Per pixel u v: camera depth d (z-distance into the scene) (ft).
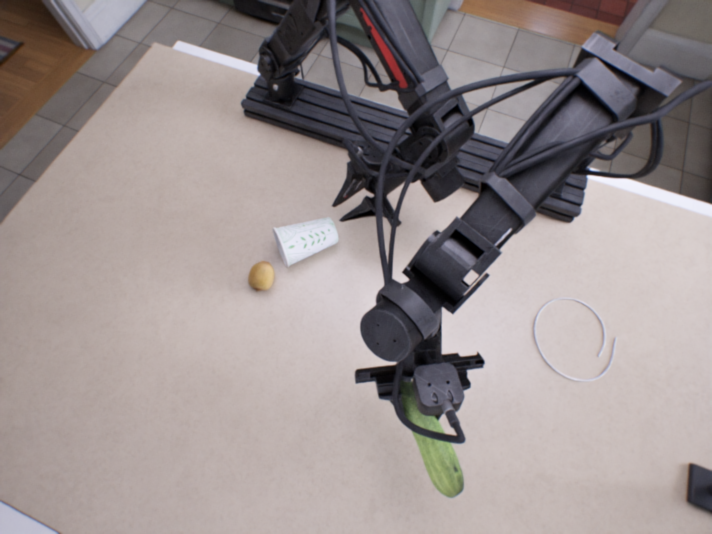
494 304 2.259
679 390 2.077
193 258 2.367
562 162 1.107
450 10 7.257
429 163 1.847
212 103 2.844
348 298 2.271
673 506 1.871
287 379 2.095
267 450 1.962
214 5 7.292
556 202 2.372
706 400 2.057
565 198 2.384
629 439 1.984
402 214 2.488
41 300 2.263
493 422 2.014
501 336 2.187
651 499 1.882
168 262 2.357
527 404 2.048
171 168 2.622
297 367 2.119
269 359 2.135
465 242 1.232
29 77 6.582
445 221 2.469
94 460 1.943
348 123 2.606
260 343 2.169
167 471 1.925
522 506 1.870
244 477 1.915
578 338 2.183
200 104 2.840
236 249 2.391
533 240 2.419
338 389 2.075
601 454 1.957
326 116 2.629
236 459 1.946
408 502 1.875
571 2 7.343
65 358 2.135
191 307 2.248
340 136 2.573
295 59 2.274
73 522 1.841
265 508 1.865
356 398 2.058
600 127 1.073
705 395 2.067
